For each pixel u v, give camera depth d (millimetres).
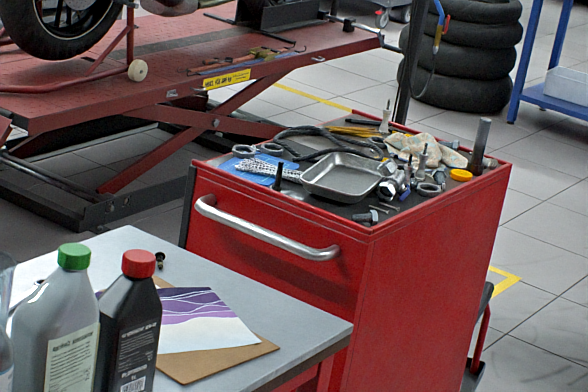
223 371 1929
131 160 5248
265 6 5491
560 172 5990
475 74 6565
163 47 5052
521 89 6534
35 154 5124
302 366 2038
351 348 2669
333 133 3124
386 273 2690
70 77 4502
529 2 9737
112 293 1722
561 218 5410
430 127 6326
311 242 2645
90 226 4534
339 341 2123
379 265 2647
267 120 5858
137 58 4853
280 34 5540
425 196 2811
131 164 4788
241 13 5566
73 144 5298
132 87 4504
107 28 4645
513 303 4524
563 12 6741
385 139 3065
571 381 4038
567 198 5662
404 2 8160
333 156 2869
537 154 6192
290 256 2683
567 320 4461
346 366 2678
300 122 6072
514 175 5841
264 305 2158
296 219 2653
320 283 2655
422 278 2864
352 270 2603
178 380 1875
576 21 9347
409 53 5792
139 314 1729
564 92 6532
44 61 4632
